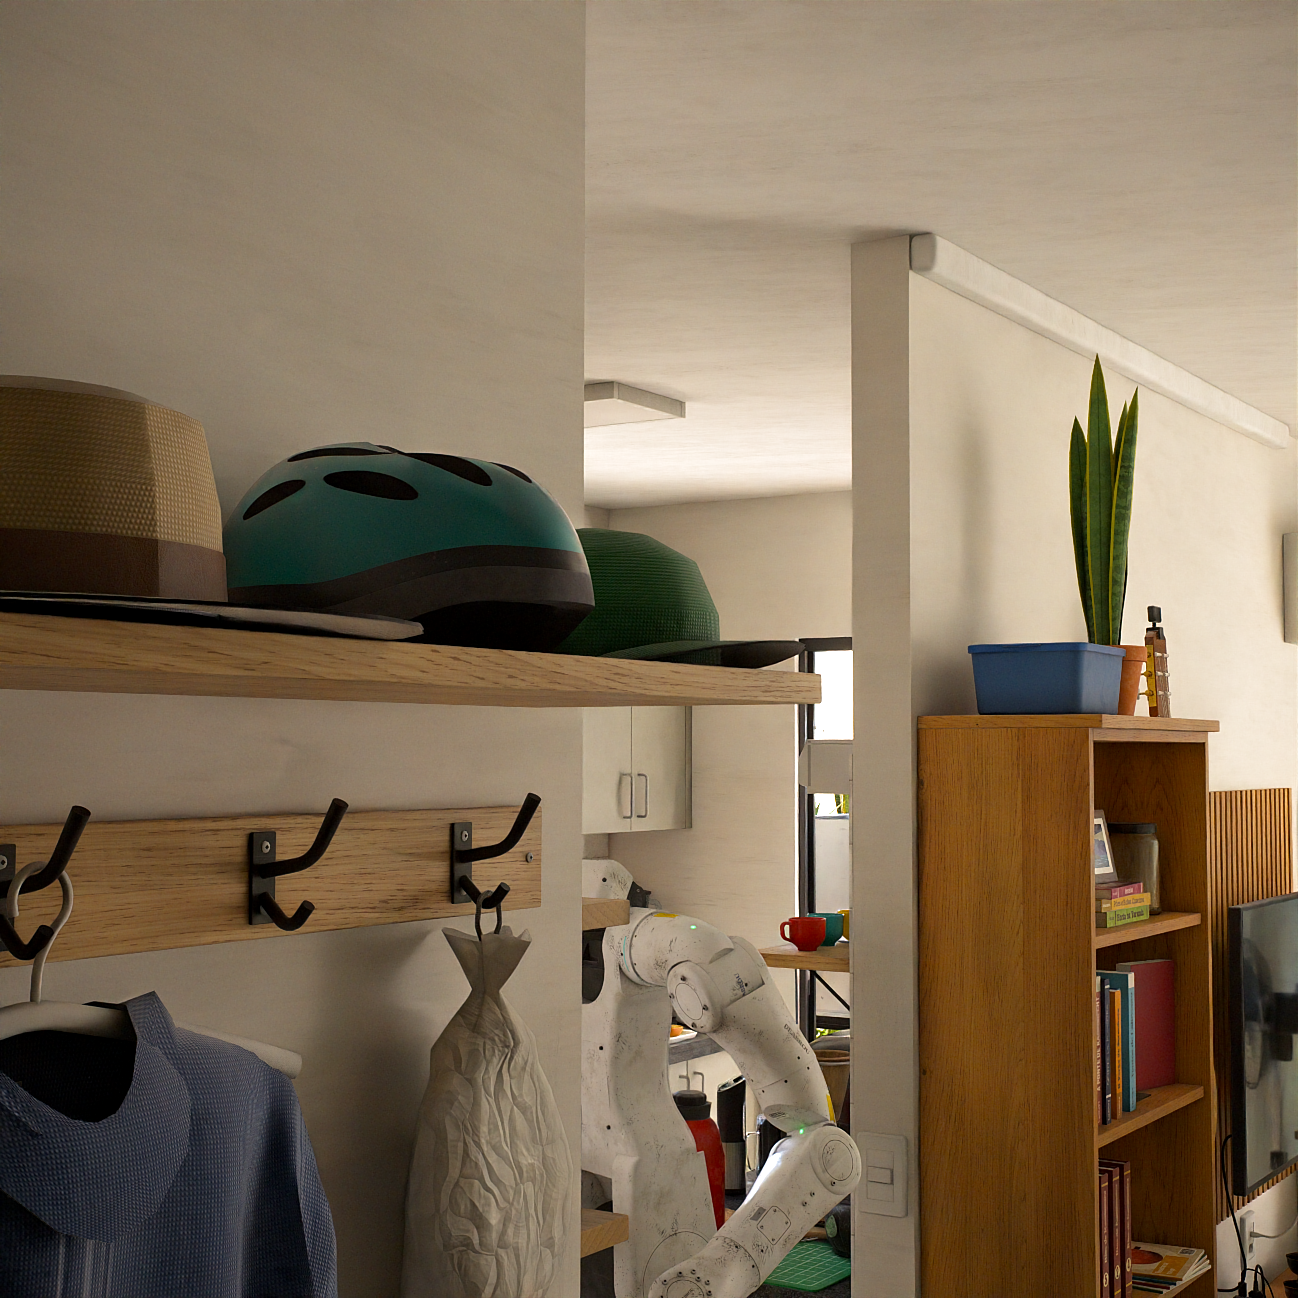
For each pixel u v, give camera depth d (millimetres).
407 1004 1415
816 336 3765
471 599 1104
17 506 823
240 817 1256
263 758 1297
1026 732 2897
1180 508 4157
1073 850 2849
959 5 2101
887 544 3019
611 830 5819
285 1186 1184
